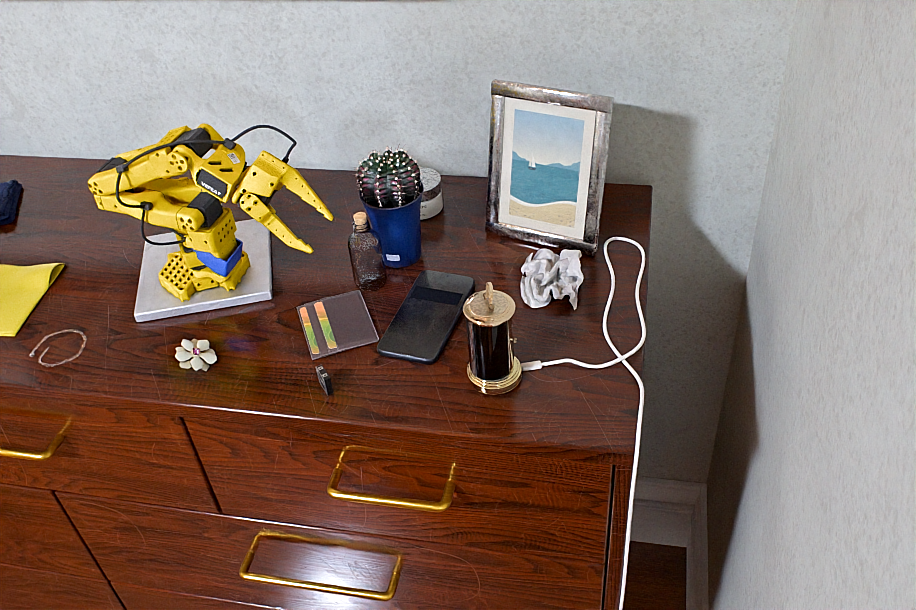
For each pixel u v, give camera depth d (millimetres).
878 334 592
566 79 1137
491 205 1103
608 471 884
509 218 1106
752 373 1155
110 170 955
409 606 1147
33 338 1030
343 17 1139
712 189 1202
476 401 905
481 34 1118
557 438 860
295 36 1171
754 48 1061
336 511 1030
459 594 1102
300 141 1283
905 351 531
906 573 496
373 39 1152
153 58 1237
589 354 947
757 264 1186
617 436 857
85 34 1232
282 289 1069
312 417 904
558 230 1083
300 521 1060
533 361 937
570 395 903
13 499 1168
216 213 985
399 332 981
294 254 1122
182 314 1042
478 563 1045
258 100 1250
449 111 1202
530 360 946
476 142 1226
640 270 1045
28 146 1392
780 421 928
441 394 916
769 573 918
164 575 1227
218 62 1221
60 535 1210
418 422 888
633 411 880
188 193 995
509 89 1021
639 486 1643
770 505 946
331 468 974
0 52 1280
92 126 1339
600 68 1117
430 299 1021
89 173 1316
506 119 1046
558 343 963
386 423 890
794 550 804
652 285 1333
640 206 1152
